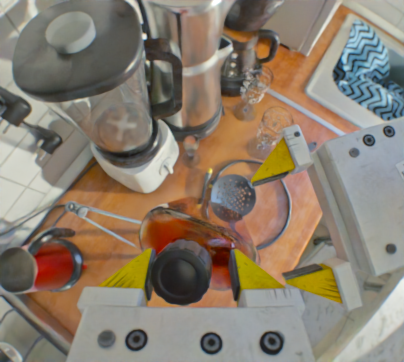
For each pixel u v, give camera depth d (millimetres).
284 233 567
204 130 580
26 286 430
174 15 288
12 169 416
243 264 130
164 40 282
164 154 510
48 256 426
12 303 460
